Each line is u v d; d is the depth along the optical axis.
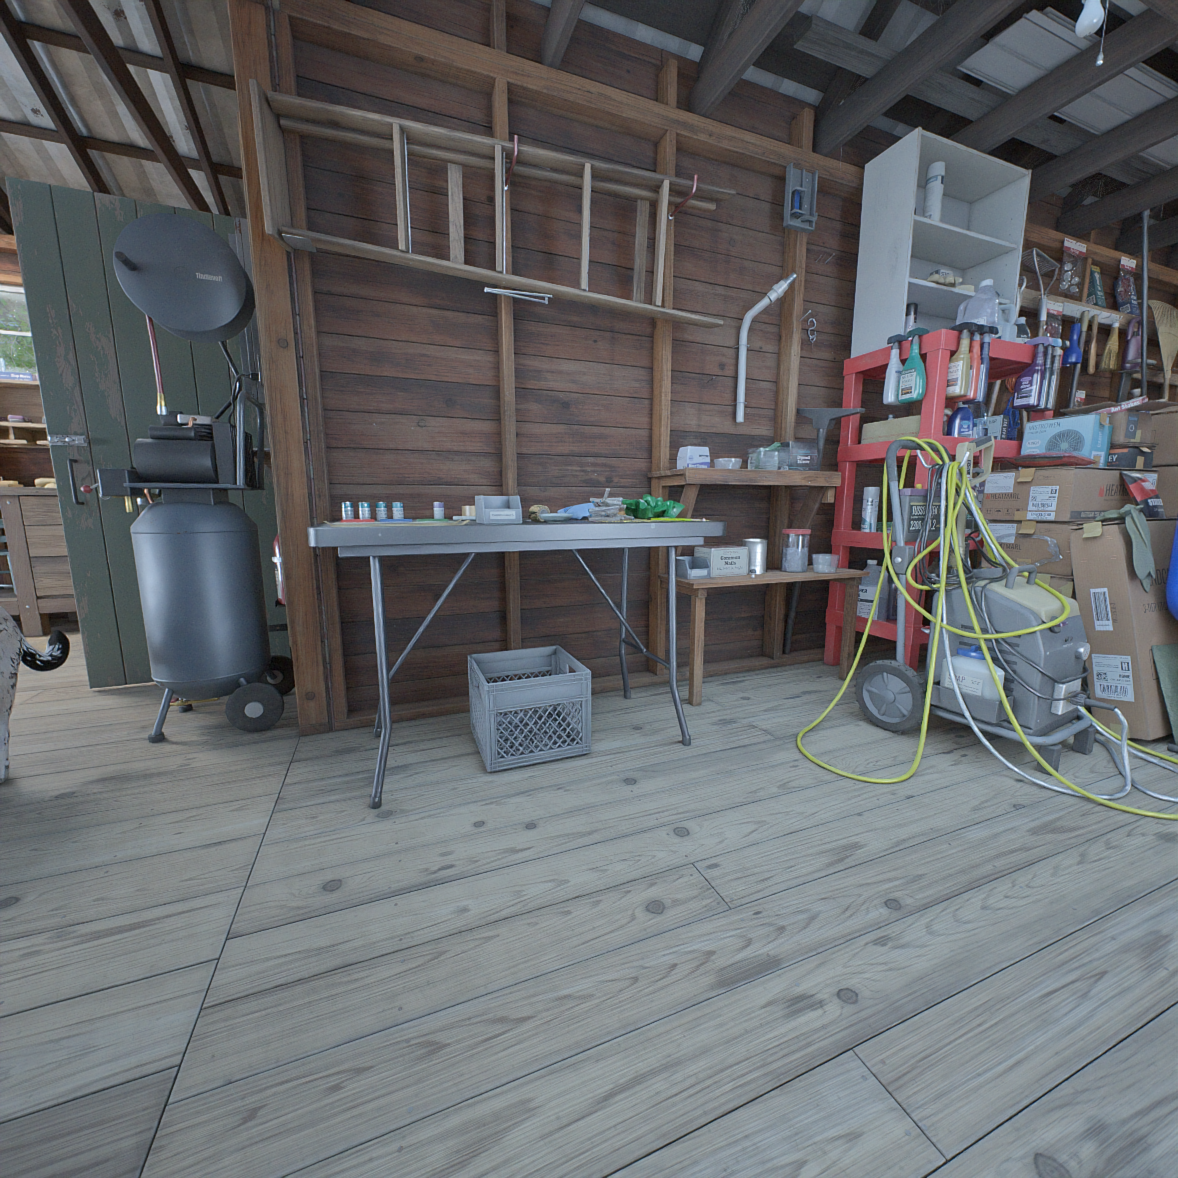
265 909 1.019
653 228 2.073
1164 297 3.442
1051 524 1.939
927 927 0.975
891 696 1.795
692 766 1.577
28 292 1.967
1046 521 1.954
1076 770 1.550
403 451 1.852
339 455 1.779
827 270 2.414
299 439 1.651
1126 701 1.719
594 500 1.567
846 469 2.406
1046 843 1.216
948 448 2.063
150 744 1.728
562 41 1.666
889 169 2.138
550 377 2.007
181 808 1.361
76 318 2.029
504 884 1.087
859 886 1.080
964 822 1.296
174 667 1.726
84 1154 0.635
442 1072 0.726
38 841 1.227
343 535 1.191
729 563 2.112
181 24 2.615
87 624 2.181
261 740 1.756
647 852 1.186
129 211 2.043
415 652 1.973
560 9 1.622
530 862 1.154
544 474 2.056
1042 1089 0.704
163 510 1.681
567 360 2.022
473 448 1.941
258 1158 0.631
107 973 0.881
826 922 0.987
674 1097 0.695
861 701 1.892
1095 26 1.380
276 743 1.734
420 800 1.397
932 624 1.754
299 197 1.558
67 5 1.784
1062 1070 0.728
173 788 1.457
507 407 1.878
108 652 2.223
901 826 1.281
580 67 1.880
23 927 0.978
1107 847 1.201
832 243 2.401
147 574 1.683
